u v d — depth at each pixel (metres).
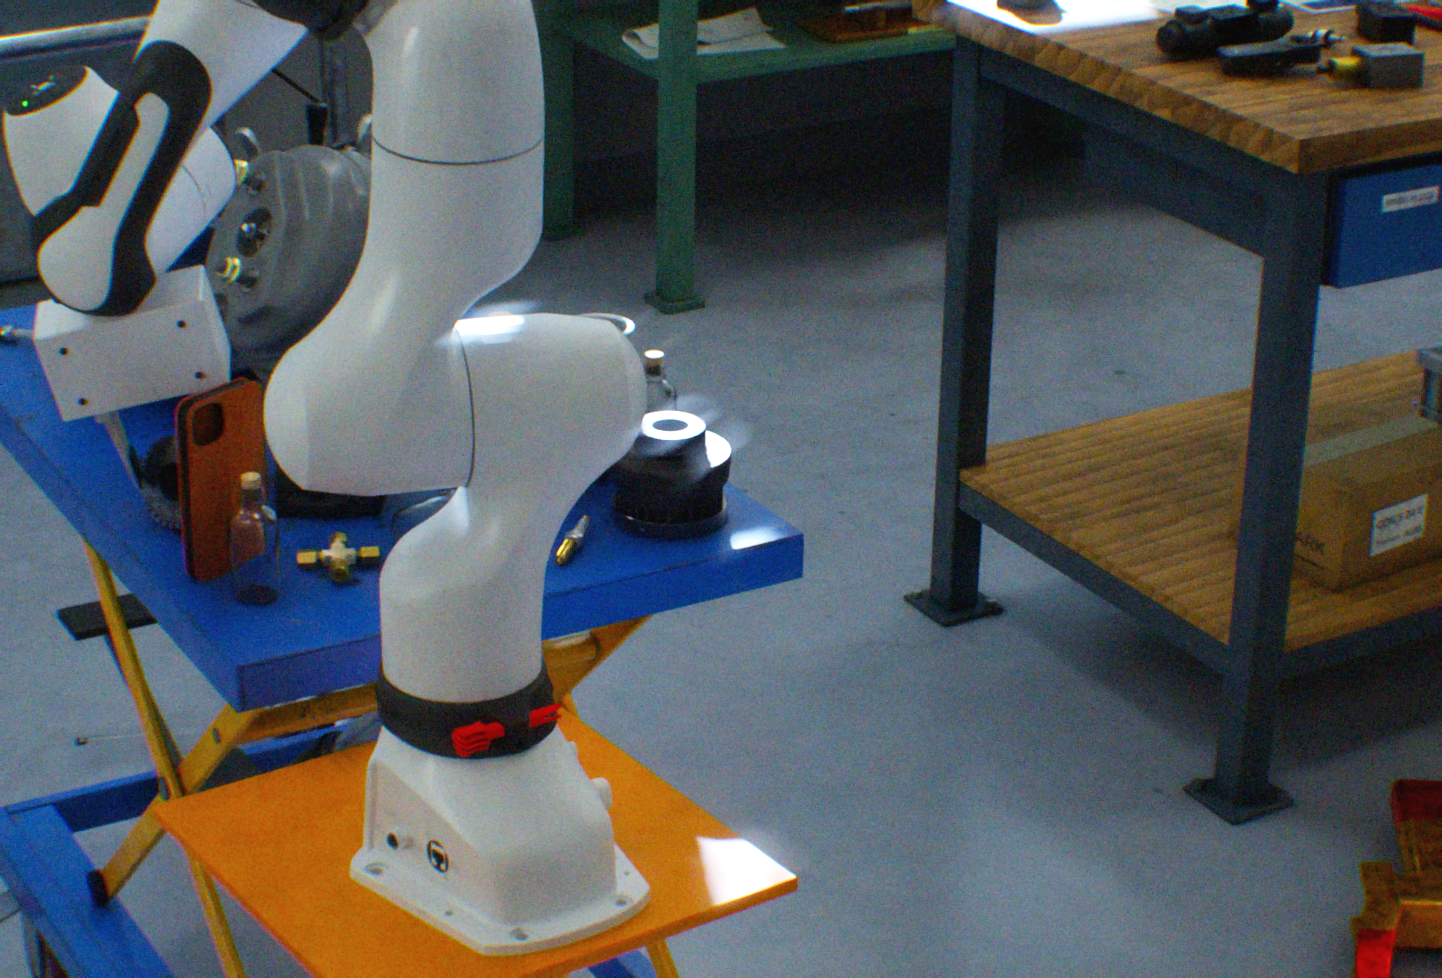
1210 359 4.897
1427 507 3.599
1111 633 3.928
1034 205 5.654
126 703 3.682
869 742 3.634
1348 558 3.538
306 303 2.387
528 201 1.821
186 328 2.234
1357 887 3.319
